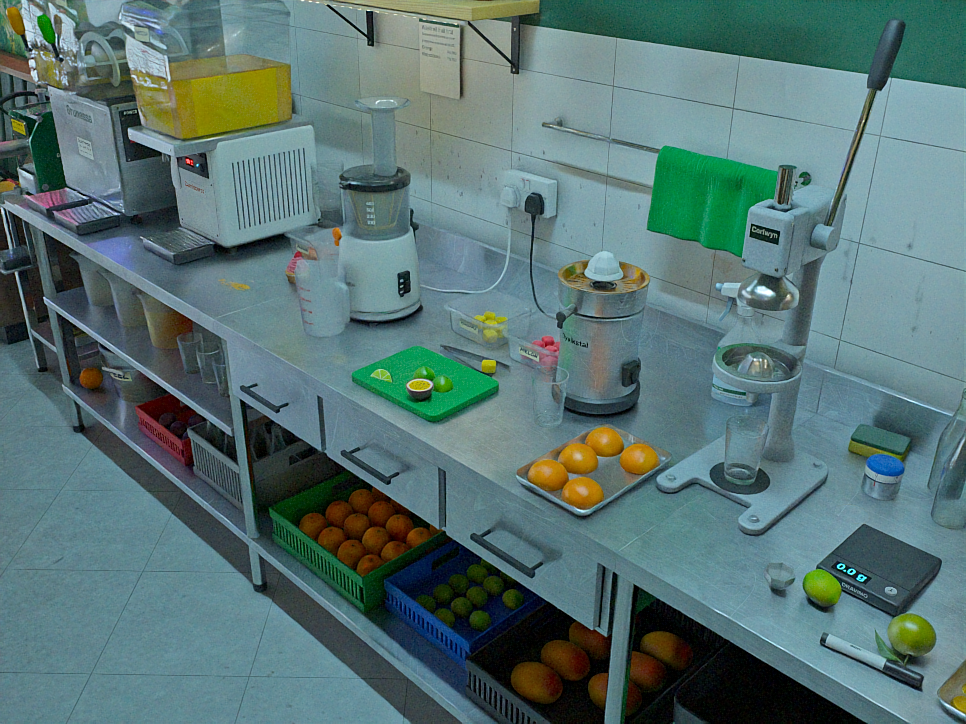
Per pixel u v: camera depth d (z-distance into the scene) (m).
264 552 2.565
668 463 1.734
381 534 2.507
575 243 2.302
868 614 1.396
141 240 2.789
